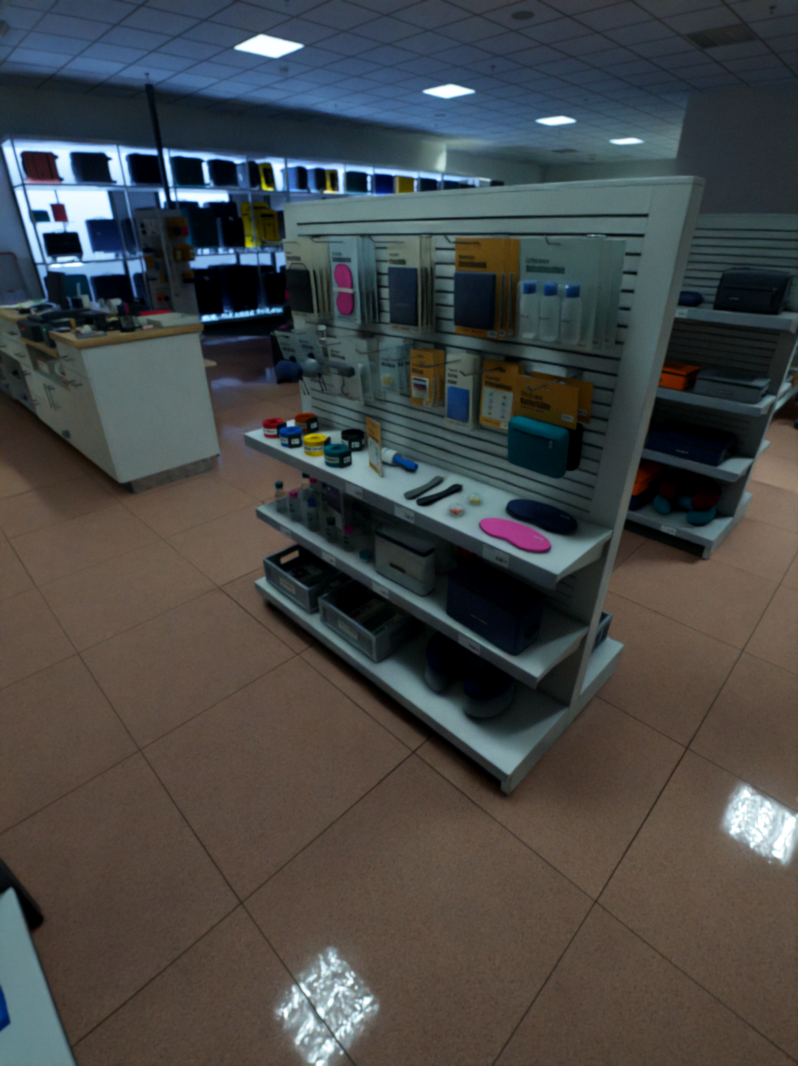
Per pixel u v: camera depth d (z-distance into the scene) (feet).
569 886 4.016
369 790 4.760
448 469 5.044
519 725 4.870
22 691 5.791
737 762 4.946
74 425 10.917
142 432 9.862
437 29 16.007
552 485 4.306
